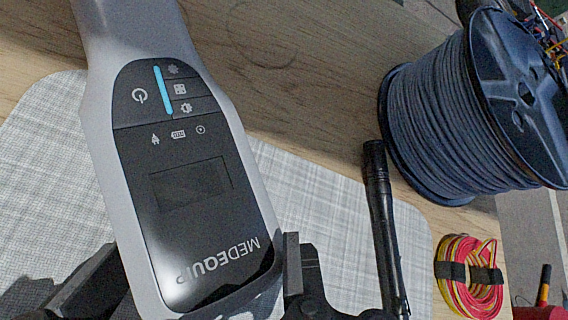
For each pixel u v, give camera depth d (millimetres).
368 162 234
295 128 224
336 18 285
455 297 236
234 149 131
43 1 166
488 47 224
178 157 119
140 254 104
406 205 255
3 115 143
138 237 105
